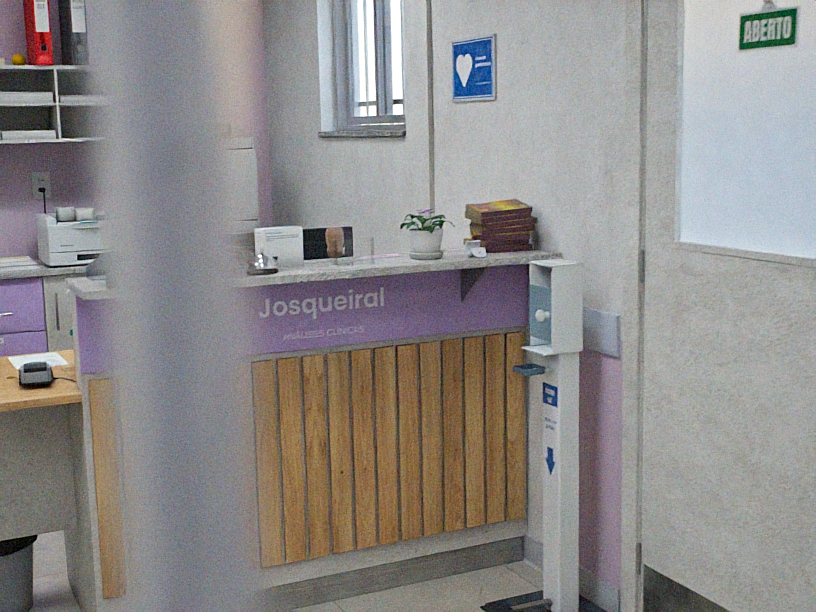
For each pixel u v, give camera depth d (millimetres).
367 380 3361
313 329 3265
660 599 3082
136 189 180
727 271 2721
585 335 3279
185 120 186
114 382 199
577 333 3134
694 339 2855
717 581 2858
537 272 3187
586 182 3226
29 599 3416
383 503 3441
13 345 4940
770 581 2681
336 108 5093
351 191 4825
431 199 4107
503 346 3569
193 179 187
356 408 3357
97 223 5010
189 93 184
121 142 178
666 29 2846
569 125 3278
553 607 3284
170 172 186
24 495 3244
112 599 3130
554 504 3228
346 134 4771
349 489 3384
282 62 5471
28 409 3216
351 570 3443
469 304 3479
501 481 3617
